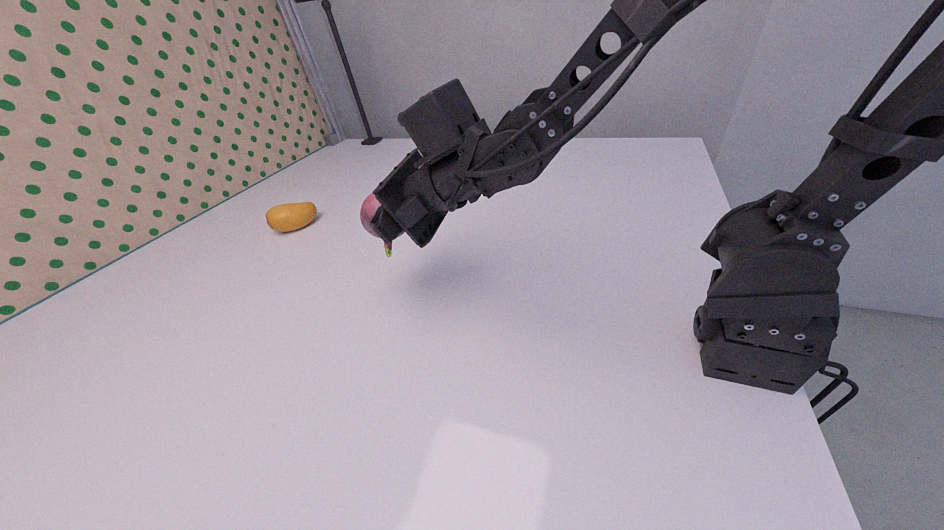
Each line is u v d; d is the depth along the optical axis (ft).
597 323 1.471
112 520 1.090
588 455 1.064
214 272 2.193
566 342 1.413
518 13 3.406
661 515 0.924
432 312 1.652
